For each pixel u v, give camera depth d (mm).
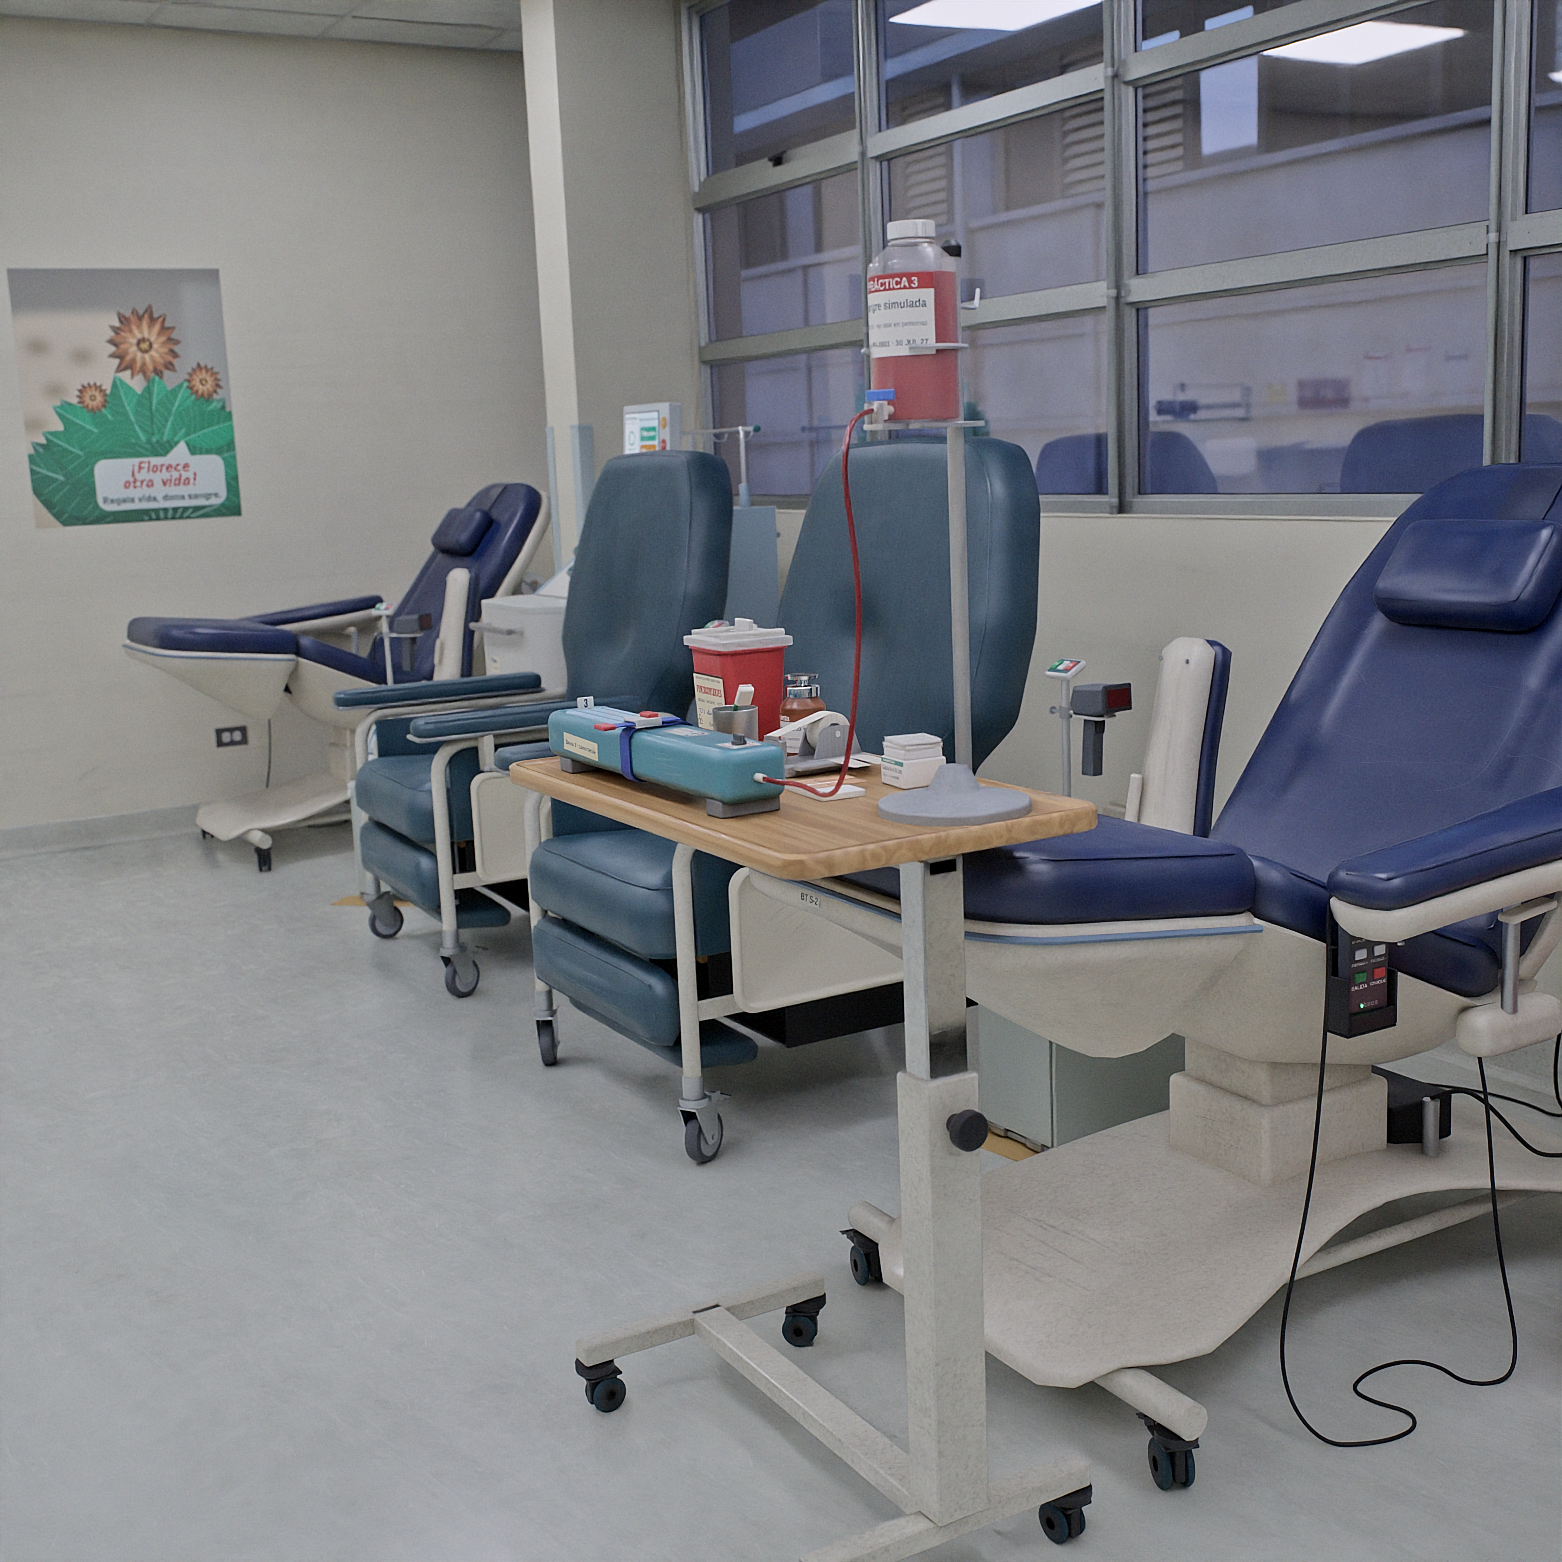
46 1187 3407
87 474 6428
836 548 3926
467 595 6121
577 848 3667
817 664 3935
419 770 4654
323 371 6789
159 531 6575
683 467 4662
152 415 6509
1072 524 4609
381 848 4756
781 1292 2627
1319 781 2875
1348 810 2801
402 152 6826
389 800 4611
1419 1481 2266
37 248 6254
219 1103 3822
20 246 6227
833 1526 2225
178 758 6714
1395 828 2712
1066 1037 2433
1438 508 3007
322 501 6851
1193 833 3092
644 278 6121
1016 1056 3365
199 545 6651
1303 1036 2486
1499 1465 2293
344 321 6802
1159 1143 2807
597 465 6126
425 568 6772
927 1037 1941
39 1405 2602
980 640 3493
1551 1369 2518
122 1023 4415
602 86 5959
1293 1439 2372
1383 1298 2744
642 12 5993
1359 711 2885
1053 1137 3316
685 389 6249
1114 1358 2310
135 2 5997
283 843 6478
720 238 6239
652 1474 2357
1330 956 2282
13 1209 3310
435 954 4915
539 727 4429
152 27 6333
